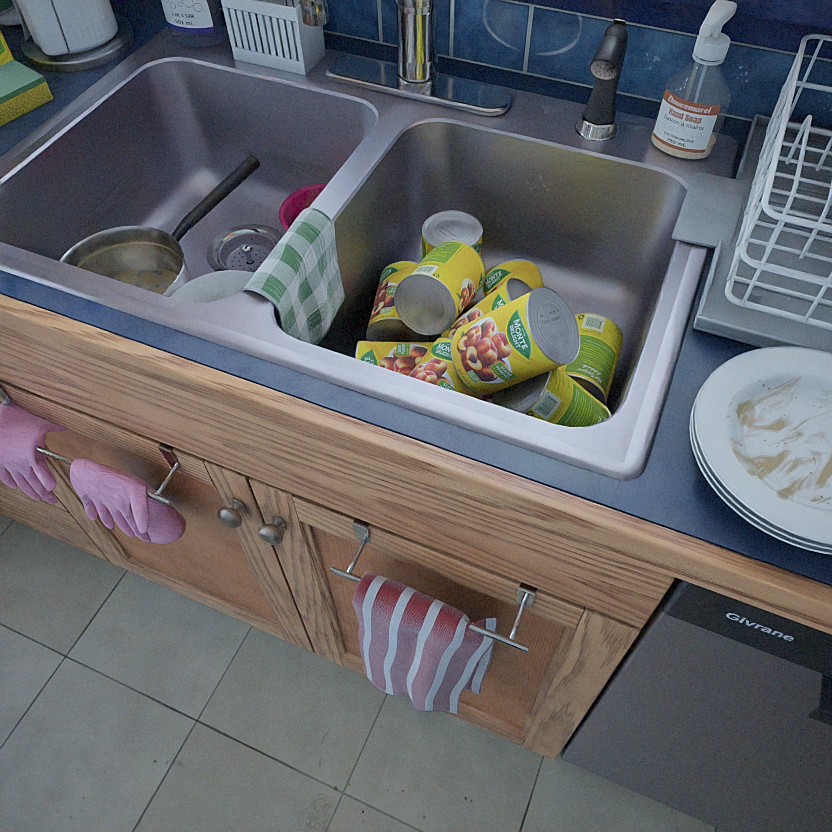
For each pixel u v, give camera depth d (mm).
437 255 844
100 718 1363
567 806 1267
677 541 560
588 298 975
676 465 600
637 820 1253
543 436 615
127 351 682
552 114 900
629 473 592
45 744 1337
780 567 548
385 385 649
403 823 1255
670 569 577
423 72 894
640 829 1245
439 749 1324
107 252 973
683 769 998
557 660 872
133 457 952
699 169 831
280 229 1069
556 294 693
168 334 694
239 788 1290
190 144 1090
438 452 611
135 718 1362
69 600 1501
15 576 1533
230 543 1060
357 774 1301
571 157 872
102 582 1523
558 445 609
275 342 683
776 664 670
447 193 980
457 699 978
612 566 641
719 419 589
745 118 890
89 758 1322
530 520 608
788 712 735
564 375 730
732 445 576
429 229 912
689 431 620
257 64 978
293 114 990
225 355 677
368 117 942
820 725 728
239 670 1412
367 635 901
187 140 1084
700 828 1245
